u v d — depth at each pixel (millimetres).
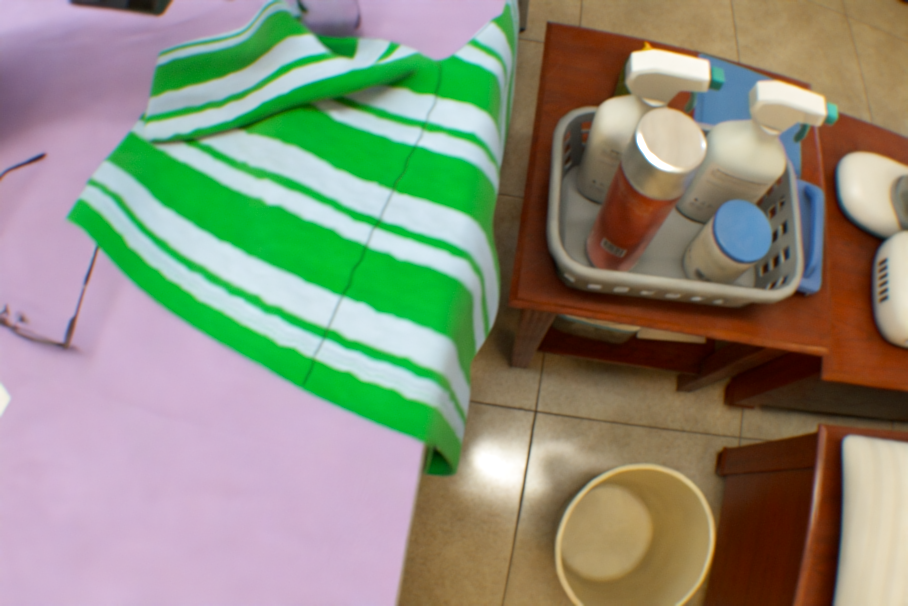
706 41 1413
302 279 343
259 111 360
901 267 676
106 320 351
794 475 788
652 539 1084
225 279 350
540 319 820
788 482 802
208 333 340
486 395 1190
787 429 1147
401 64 363
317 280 343
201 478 323
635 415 1169
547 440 1163
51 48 422
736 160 567
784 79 779
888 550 565
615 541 1097
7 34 436
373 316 340
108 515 317
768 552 805
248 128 374
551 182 630
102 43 417
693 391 1178
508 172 1315
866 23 1452
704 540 868
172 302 343
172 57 389
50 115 399
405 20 404
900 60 1415
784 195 636
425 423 324
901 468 600
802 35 1427
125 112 394
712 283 594
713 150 580
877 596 552
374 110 377
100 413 334
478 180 365
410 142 370
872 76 1392
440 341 335
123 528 315
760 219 587
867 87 1381
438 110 374
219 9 417
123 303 353
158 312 351
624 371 1194
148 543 313
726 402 1142
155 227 355
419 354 331
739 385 1079
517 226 1281
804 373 817
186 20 416
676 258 703
